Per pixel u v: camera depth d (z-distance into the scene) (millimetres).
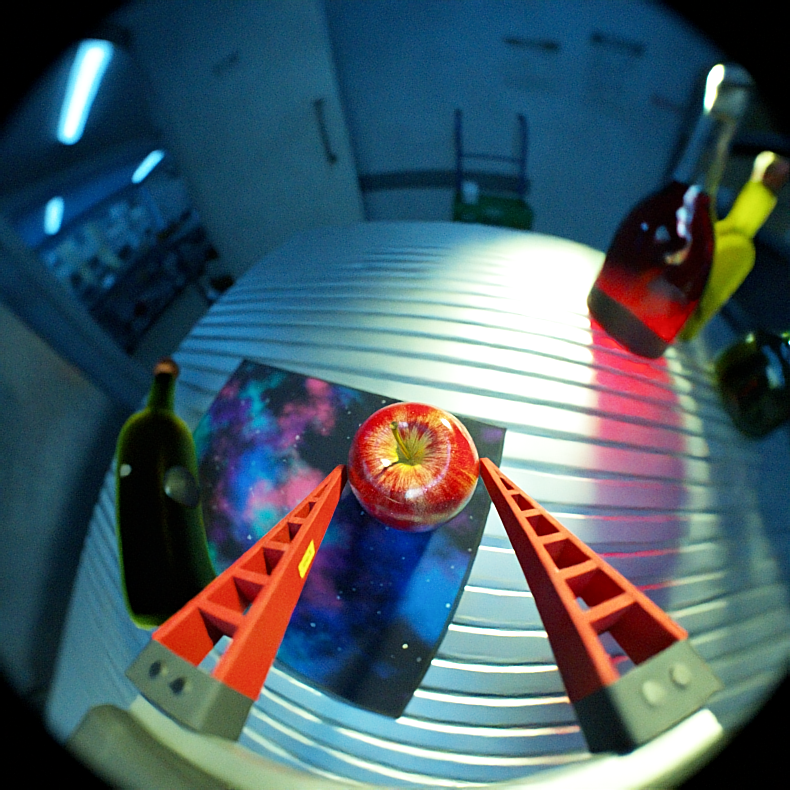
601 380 197
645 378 190
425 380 225
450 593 125
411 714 79
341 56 465
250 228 988
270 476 184
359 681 92
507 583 133
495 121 725
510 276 307
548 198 1032
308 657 103
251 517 165
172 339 1814
